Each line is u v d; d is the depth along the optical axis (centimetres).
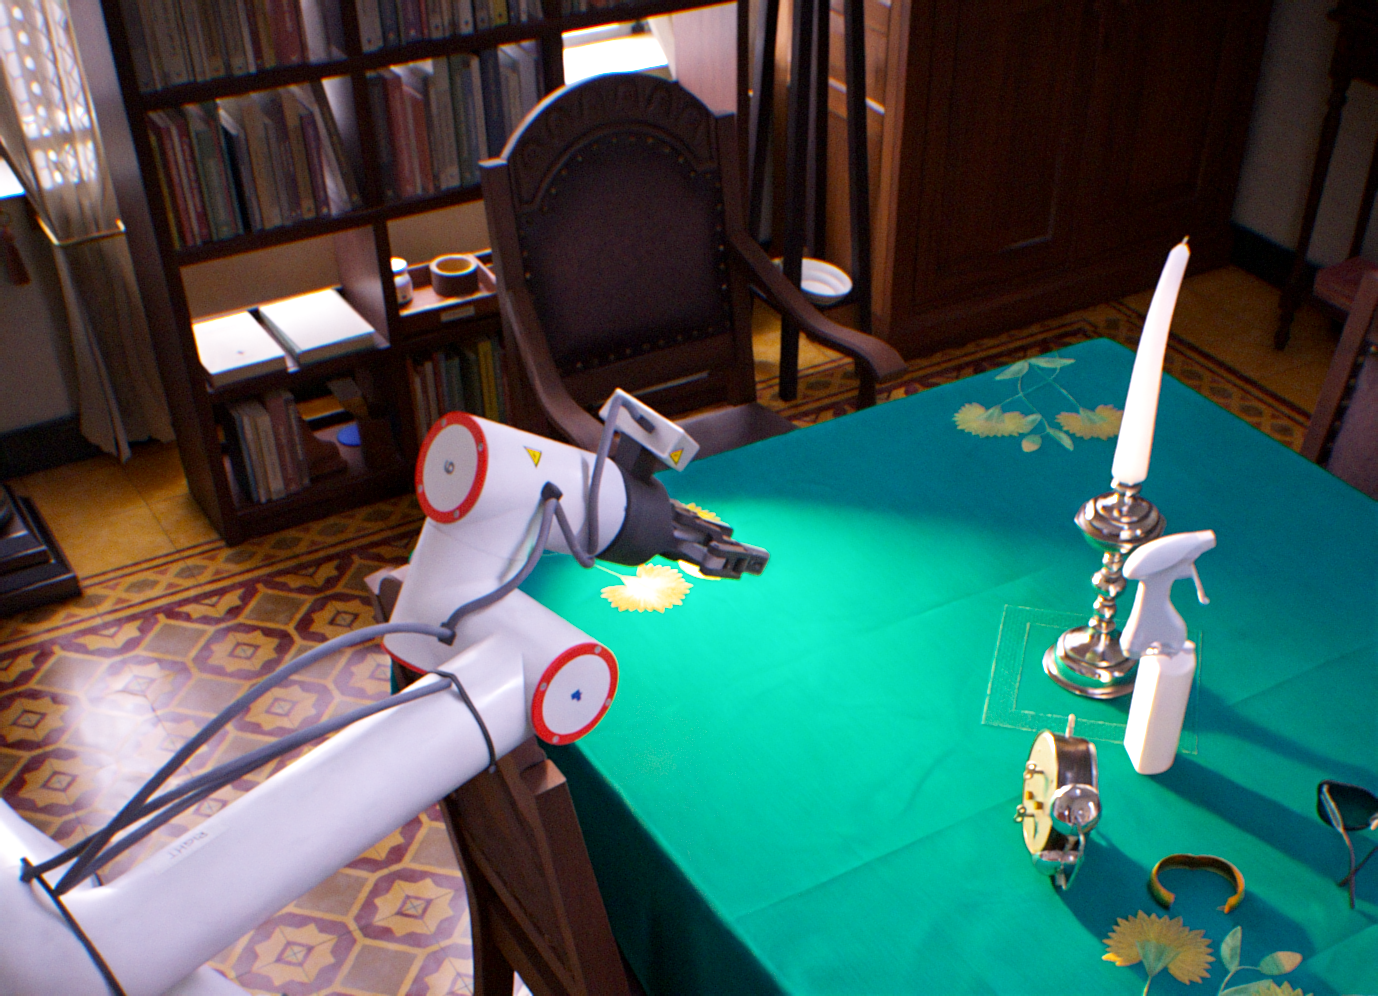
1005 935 159.1
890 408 230.9
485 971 213.9
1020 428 227.6
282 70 291.8
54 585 323.5
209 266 355.3
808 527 209.5
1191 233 426.7
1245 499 215.1
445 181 320.9
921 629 194.3
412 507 352.0
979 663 189.7
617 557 133.6
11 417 352.1
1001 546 206.8
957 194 380.3
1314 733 181.2
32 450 357.1
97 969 104.7
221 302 361.2
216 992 133.2
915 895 162.8
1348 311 387.1
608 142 258.8
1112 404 232.6
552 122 252.6
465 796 184.9
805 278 383.3
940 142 369.1
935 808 172.0
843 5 341.6
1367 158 393.8
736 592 199.3
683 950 171.3
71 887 105.2
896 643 192.3
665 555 137.9
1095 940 158.7
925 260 386.3
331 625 321.7
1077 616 196.4
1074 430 227.3
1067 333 411.0
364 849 115.5
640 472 132.5
